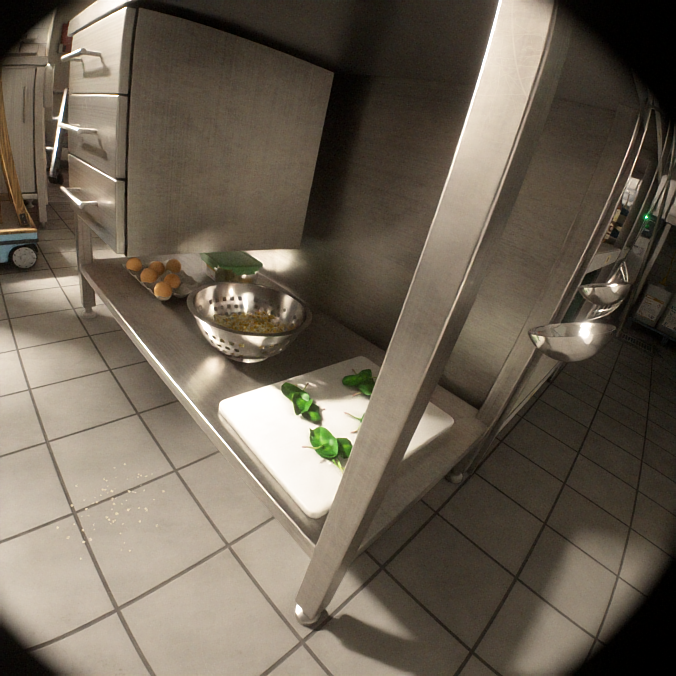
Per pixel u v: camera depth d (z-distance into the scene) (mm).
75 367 941
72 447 723
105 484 670
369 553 664
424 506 786
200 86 669
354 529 391
